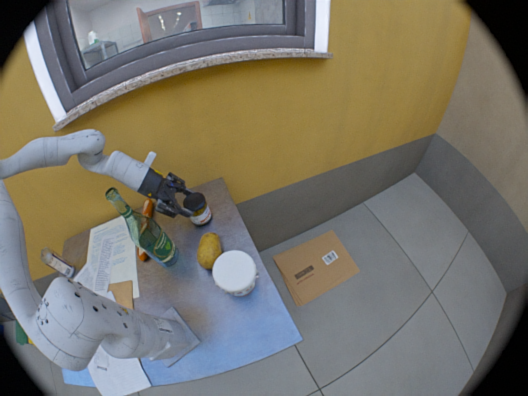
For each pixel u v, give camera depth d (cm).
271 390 74.2
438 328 77.2
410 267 116.5
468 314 72.5
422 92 83.2
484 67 50.3
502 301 58.5
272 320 37.6
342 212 157.3
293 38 47.8
